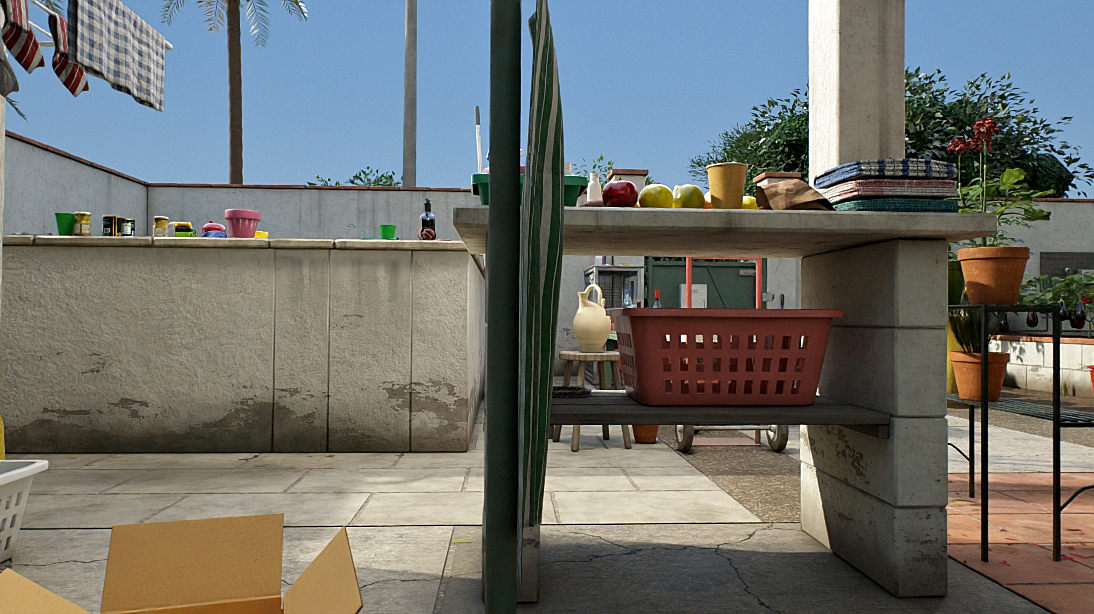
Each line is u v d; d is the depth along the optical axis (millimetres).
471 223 1452
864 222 1497
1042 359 6057
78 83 1846
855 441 1744
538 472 1163
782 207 1513
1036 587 1636
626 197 1525
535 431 913
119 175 6493
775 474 2788
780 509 2282
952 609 1509
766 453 3216
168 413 3114
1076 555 1855
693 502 2361
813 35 2749
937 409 1575
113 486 2521
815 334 1662
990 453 3260
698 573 1708
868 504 1683
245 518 1321
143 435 3107
